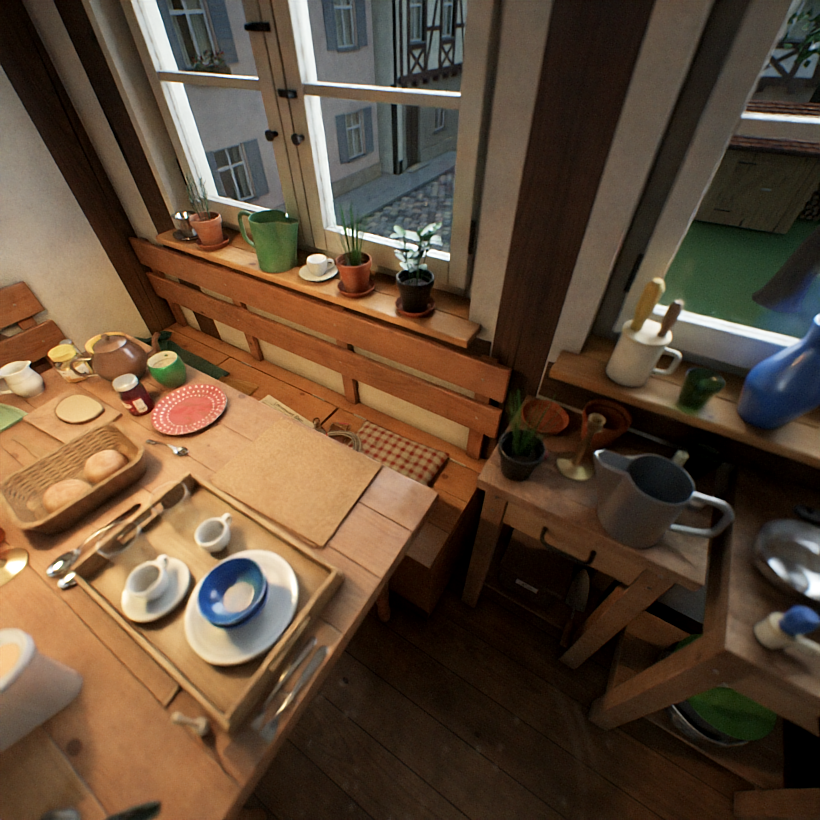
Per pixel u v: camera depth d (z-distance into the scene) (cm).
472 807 111.9
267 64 99.6
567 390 103.9
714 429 80.4
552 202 78.9
